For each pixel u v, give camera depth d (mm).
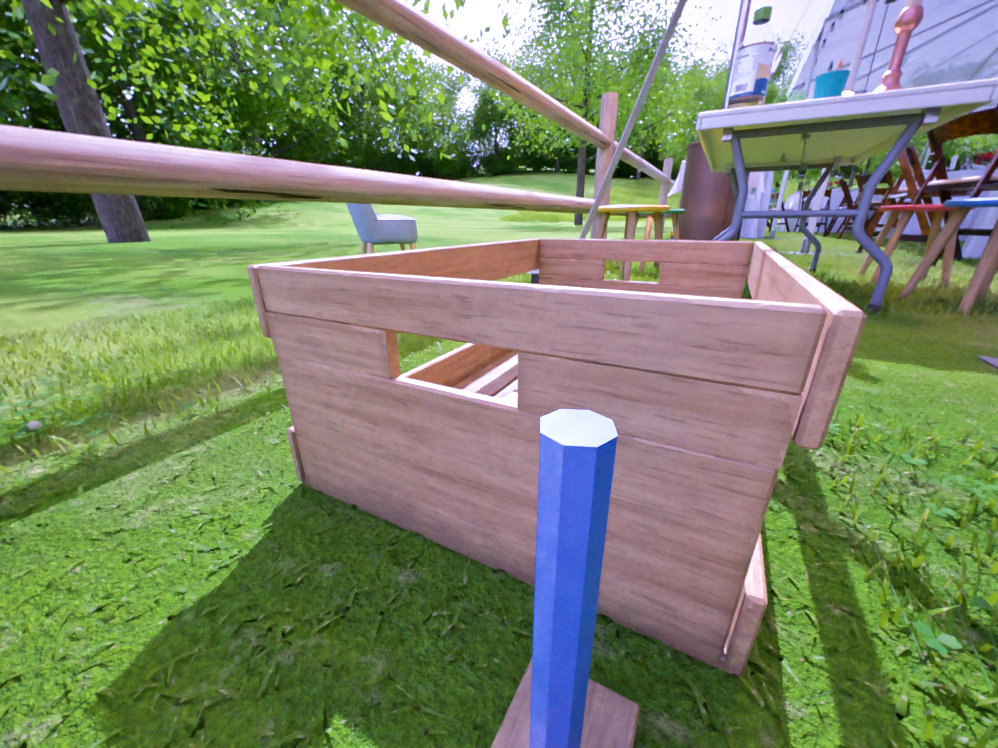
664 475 209
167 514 365
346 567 308
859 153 1728
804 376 165
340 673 235
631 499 224
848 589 287
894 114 1088
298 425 368
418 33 1023
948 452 455
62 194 17319
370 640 254
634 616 251
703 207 2762
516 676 231
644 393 199
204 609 275
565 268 793
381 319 271
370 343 284
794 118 1027
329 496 388
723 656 232
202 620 267
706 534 209
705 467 197
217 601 281
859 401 584
